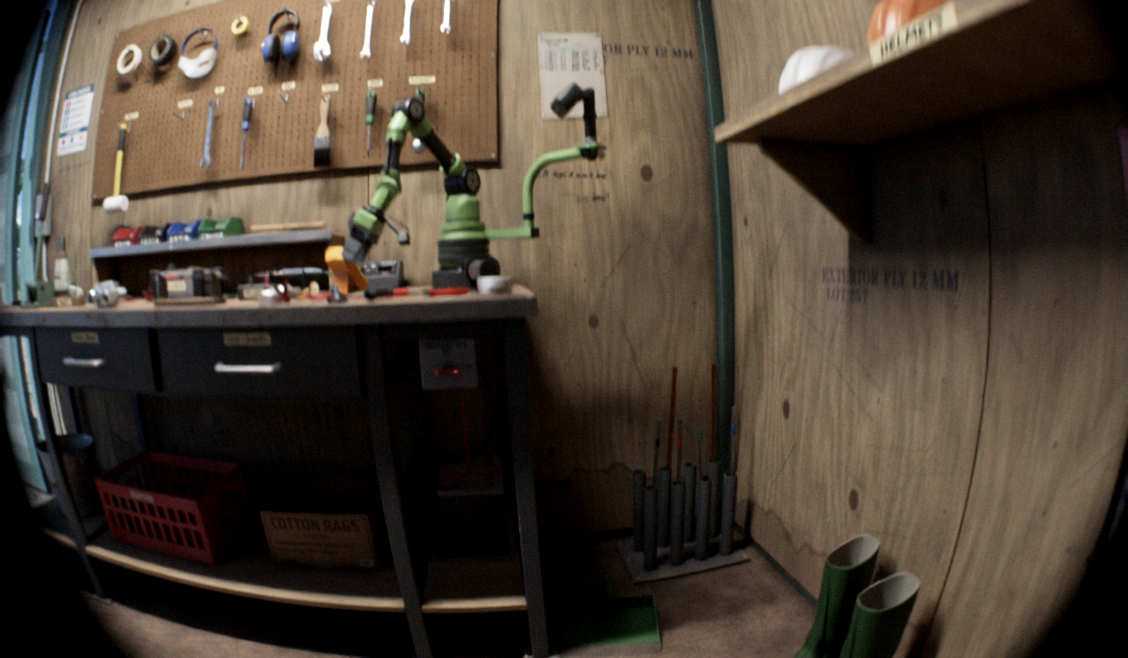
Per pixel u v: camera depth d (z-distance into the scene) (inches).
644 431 68.13
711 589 53.19
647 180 67.58
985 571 24.03
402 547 40.05
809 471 49.66
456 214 54.92
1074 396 19.48
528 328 65.49
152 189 55.69
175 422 57.39
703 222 68.89
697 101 68.55
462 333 40.92
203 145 57.07
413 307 38.86
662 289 68.13
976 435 27.76
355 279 50.67
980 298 28.22
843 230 44.42
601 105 66.34
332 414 61.59
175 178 56.39
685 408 68.99
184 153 56.54
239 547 45.42
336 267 49.56
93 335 34.11
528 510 41.77
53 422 34.02
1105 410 16.86
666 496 63.54
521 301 40.16
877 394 39.62
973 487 27.23
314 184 60.80
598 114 66.29
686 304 68.70
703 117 68.71
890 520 35.97
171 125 55.95
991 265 27.13
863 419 41.37
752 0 55.93
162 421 56.96
